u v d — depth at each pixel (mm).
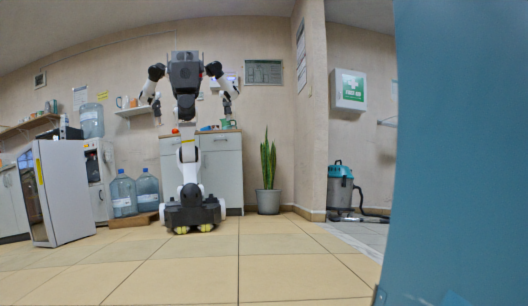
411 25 113
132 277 886
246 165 2420
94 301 701
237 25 1708
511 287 91
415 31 112
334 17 1578
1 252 1656
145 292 758
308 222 1934
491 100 79
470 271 123
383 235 1530
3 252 1642
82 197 1665
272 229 1654
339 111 2153
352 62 1884
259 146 2333
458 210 129
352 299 679
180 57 1180
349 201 2102
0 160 1749
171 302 691
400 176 191
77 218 1663
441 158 135
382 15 1384
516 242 86
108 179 2159
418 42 115
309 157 1844
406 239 195
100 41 1650
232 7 1517
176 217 1506
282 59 1900
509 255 91
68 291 778
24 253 1484
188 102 1300
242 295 724
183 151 1662
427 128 141
